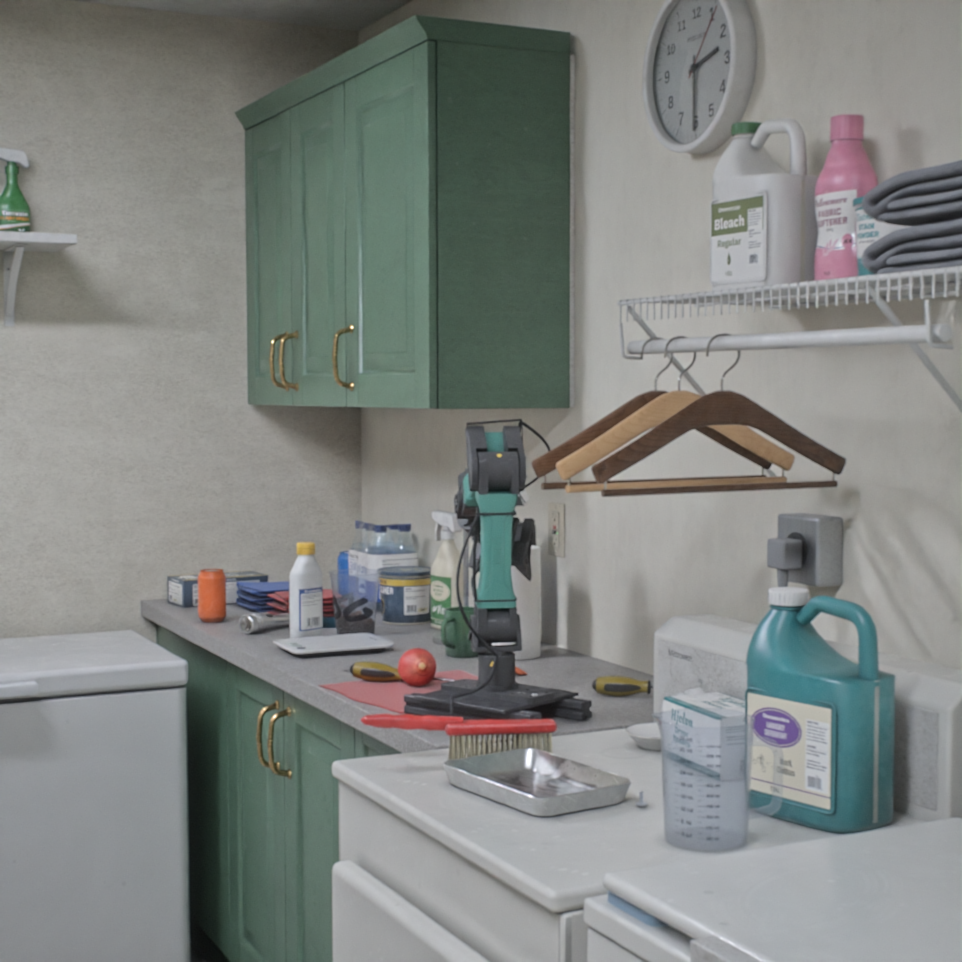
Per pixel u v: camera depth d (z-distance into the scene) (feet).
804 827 6.406
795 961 4.580
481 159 10.342
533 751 7.377
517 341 10.529
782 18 8.568
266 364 13.324
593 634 10.620
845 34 8.099
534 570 10.506
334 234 11.745
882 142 7.866
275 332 13.058
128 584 13.480
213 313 13.684
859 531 8.109
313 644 10.781
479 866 6.117
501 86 10.379
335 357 11.418
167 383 13.538
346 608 11.440
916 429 7.702
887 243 6.505
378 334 11.032
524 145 10.476
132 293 13.365
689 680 8.040
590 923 5.484
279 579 14.076
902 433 7.794
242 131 13.714
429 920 6.510
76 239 12.298
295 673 10.006
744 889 5.240
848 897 5.156
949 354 7.481
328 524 14.254
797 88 8.468
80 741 11.348
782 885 5.282
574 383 10.759
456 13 12.284
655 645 8.334
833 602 6.443
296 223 12.502
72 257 13.130
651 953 5.125
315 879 10.068
